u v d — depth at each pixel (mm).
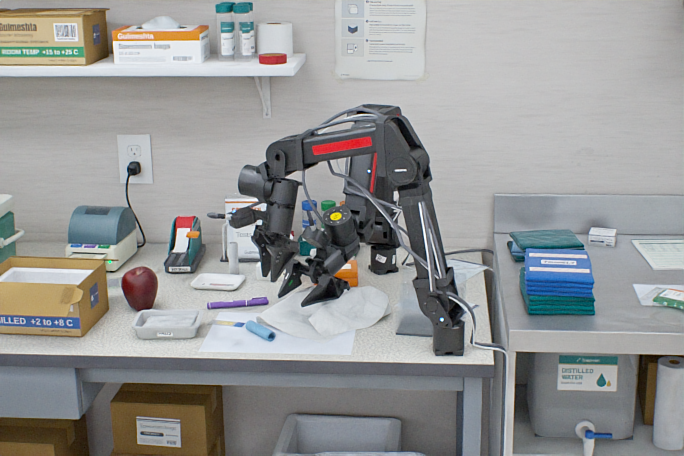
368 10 2560
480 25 2549
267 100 2640
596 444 2454
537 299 2130
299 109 2645
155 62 2456
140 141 2700
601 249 2535
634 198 2617
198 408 2625
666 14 2504
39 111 2707
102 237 2548
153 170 2724
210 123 2676
